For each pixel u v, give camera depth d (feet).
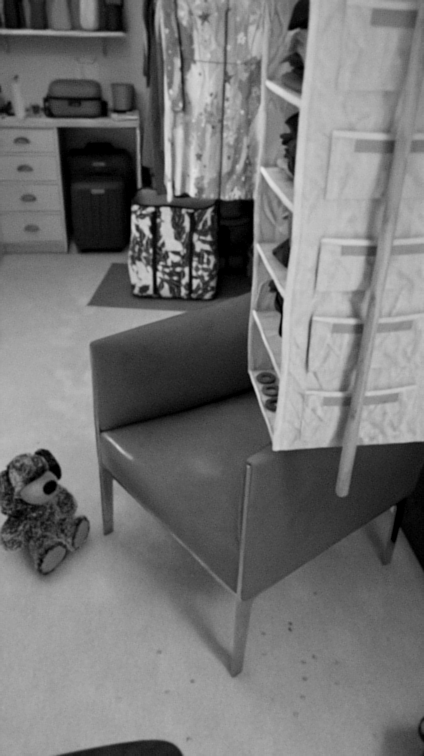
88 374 9.958
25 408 9.103
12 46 13.596
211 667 5.686
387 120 3.129
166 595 6.351
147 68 11.273
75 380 9.794
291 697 5.464
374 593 6.447
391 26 2.883
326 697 5.473
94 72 14.028
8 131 13.017
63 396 9.400
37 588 6.379
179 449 5.803
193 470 5.576
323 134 3.126
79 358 10.382
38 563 6.337
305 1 3.174
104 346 5.848
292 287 3.537
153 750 3.540
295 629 6.053
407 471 5.949
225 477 5.468
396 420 4.066
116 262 14.101
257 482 4.475
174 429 6.041
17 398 9.319
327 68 2.970
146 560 6.734
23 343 10.765
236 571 5.010
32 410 9.065
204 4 7.996
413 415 4.085
